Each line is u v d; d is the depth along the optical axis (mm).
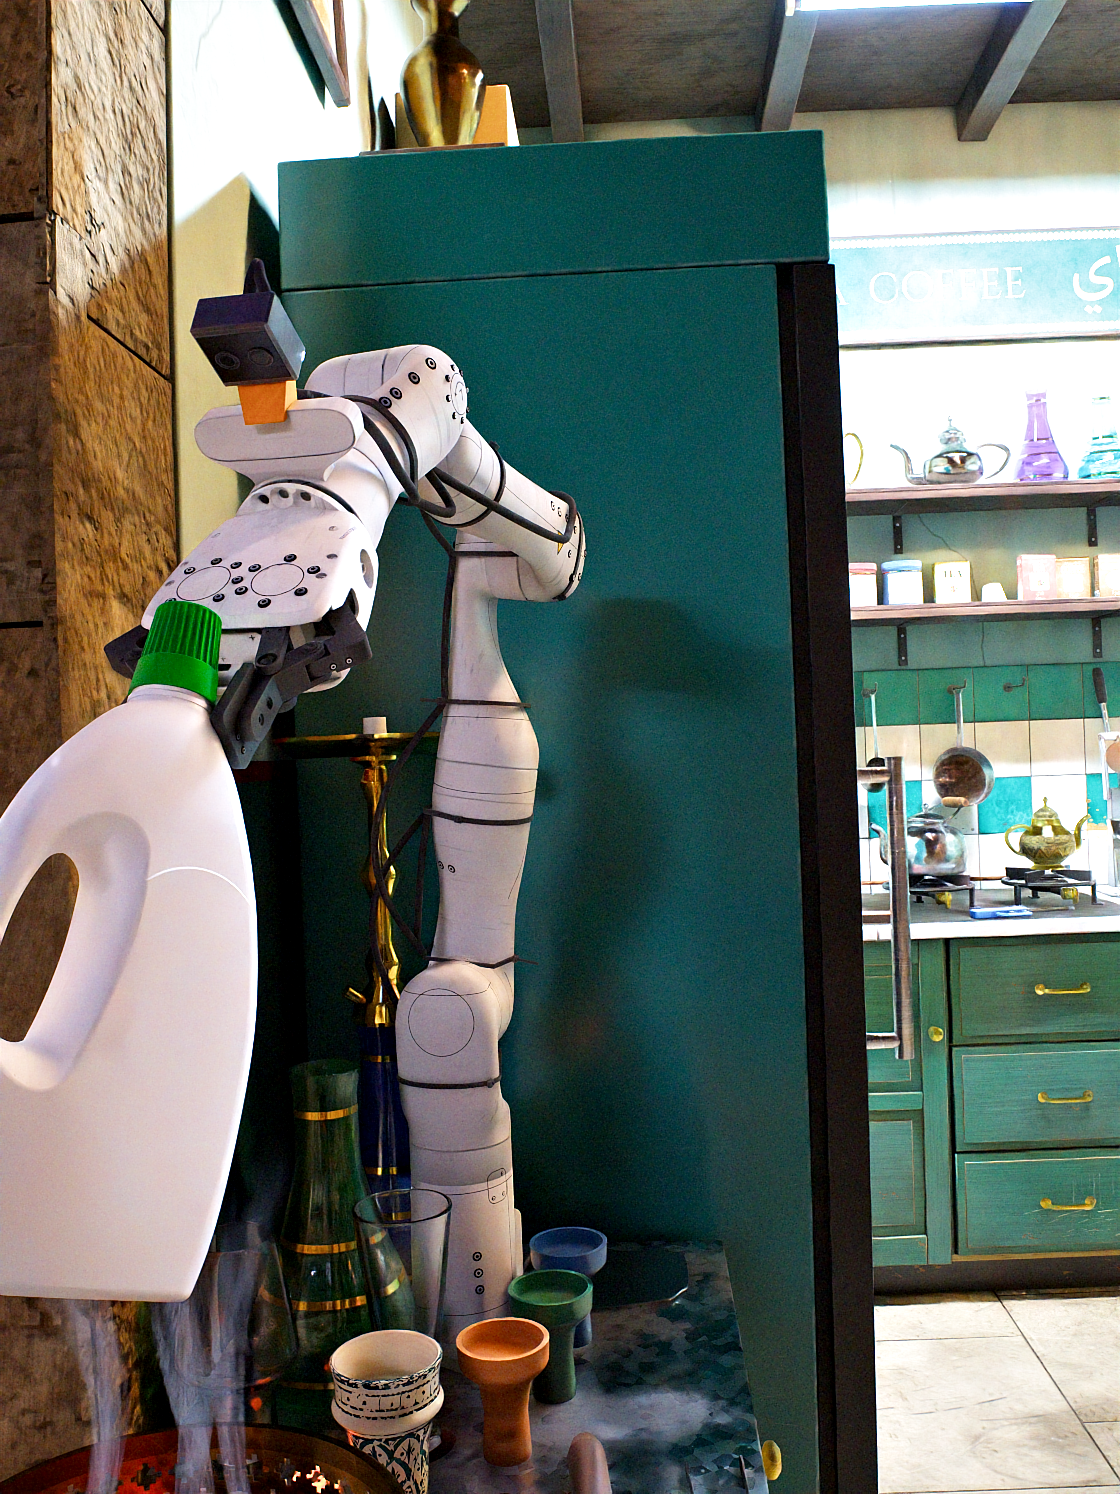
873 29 2944
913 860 2910
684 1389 1005
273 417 638
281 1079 1378
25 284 891
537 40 2950
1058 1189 2719
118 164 1012
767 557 1353
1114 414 3302
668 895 1358
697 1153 1356
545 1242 1123
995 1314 2674
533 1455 916
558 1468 897
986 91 3054
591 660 1362
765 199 1353
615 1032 1360
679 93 3221
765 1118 1353
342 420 637
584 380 1362
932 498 3118
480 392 1367
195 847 511
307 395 657
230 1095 498
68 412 906
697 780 1356
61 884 887
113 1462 624
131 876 492
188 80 1180
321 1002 1376
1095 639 3298
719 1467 890
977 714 3308
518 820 1094
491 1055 1073
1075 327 3283
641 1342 1091
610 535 1361
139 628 625
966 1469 2095
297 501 660
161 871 496
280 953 1395
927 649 3325
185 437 1149
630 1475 884
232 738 546
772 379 1352
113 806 491
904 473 3230
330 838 1375
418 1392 832
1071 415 3307
